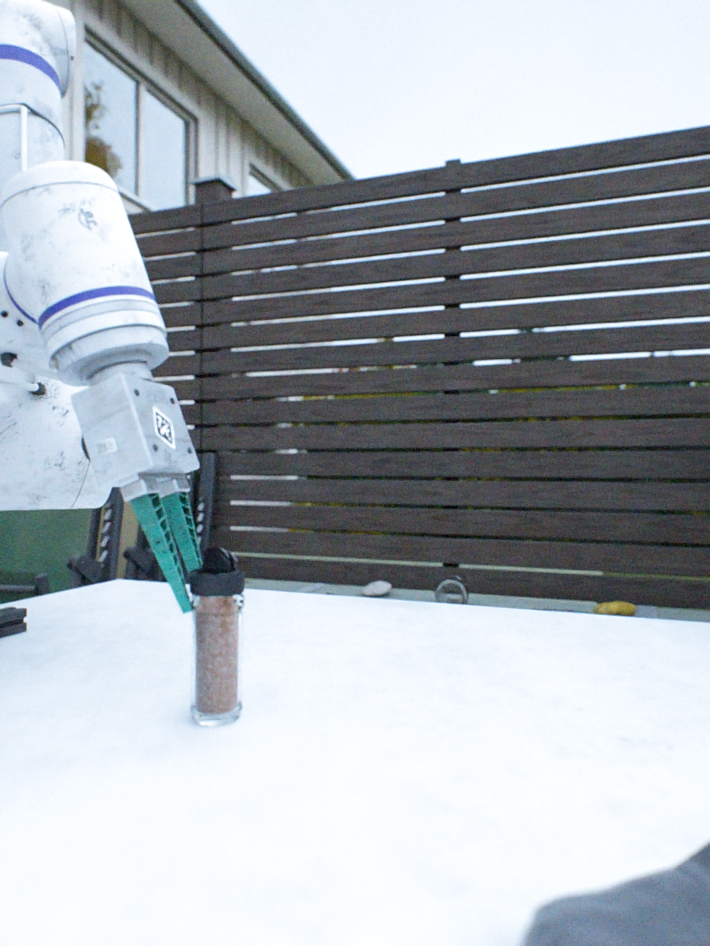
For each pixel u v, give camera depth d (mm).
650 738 543
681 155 1688
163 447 578
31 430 789
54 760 496
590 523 1758
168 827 404
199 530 2062
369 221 1973
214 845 385
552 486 1792
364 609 1044
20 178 569
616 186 1740
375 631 901
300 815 419
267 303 2087
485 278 1855
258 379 2096
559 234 1791
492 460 1846
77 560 1587
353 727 563
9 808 426
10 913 325
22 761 494
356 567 1983
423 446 1914
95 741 531
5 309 642
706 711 605
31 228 566
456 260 1882
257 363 2097
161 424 589
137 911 327
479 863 368
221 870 361
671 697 642
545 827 406
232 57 7537
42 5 979
